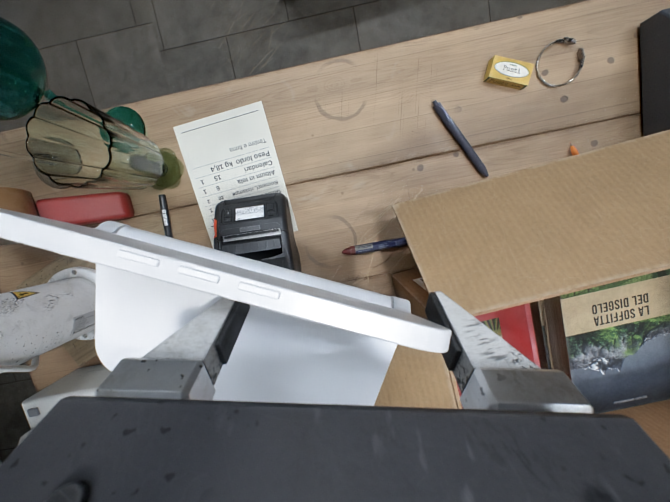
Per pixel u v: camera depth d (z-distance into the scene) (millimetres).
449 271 248
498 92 382
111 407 52
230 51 1162
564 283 226
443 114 377
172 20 1149
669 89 345
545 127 387
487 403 65
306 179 404
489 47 374
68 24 1158
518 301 225
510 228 257
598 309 344
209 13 1142
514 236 253
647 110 371
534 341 357
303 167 401
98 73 1184
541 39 372
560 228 249
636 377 356
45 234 69
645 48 361
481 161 385
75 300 367
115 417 51
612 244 234
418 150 395
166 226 407
